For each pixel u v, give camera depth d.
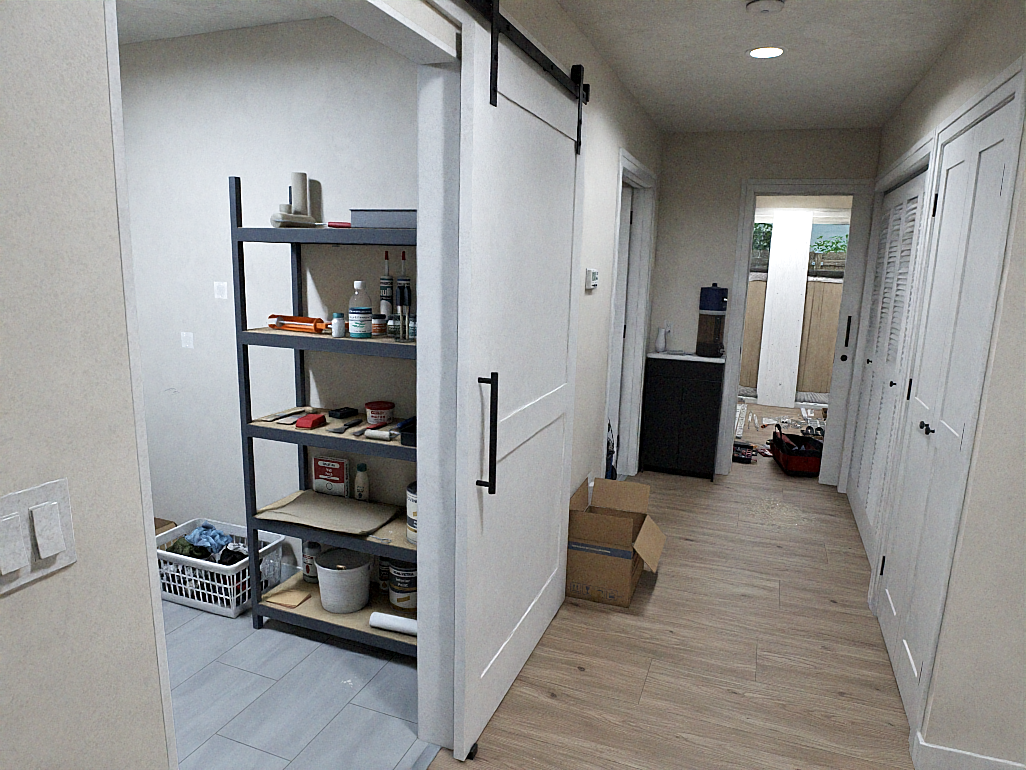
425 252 1.820
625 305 4.631
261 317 2.904
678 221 4.741
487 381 1.832
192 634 2.672
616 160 3.411
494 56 1.726
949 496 2.075
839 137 4.291
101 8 0.792
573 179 2.547
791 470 4.927
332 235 2.267
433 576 1.998
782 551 3.627
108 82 0.812
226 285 2.941
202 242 2.949
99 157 0.812
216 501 3.194
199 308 3.021
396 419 2.692
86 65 0.783
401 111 2.502
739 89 3.432
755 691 2.420
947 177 2.507
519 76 1.916
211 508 3.215
